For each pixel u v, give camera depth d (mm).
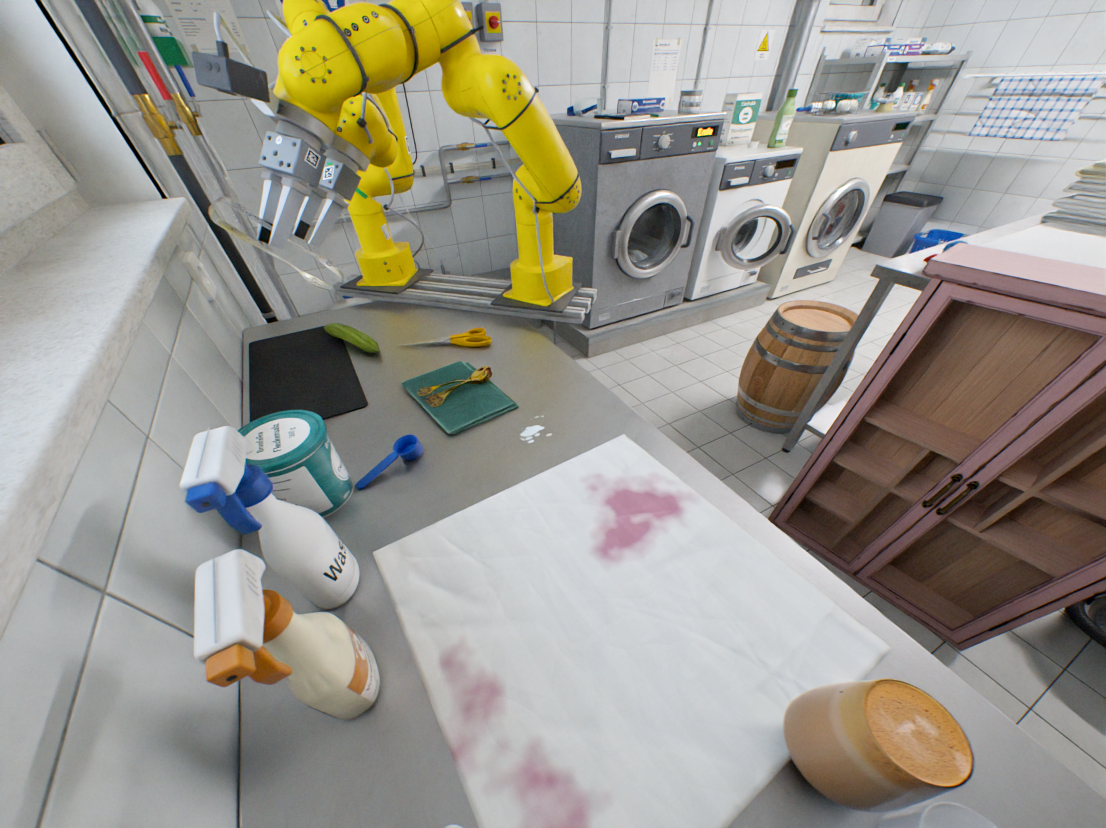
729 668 386
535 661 395
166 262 587
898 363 963
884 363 1000
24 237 575
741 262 2479
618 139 1762
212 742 328
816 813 309
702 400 2113
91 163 763
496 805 317
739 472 1726
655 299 2501
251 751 348
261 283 1522
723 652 397
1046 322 752
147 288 490
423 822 312
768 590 443
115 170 782
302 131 552
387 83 565
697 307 2629
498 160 2293
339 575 421
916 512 1092
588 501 543
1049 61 2685
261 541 367
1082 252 1218
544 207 780
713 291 2711
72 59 683
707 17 2351
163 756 279
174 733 296
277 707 373
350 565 445
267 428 491
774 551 479
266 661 238
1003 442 880
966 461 949
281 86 526
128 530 337
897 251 3547
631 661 393
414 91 1951
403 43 534
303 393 749
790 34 2651
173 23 1507
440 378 760
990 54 2882
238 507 297
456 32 585
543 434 649
